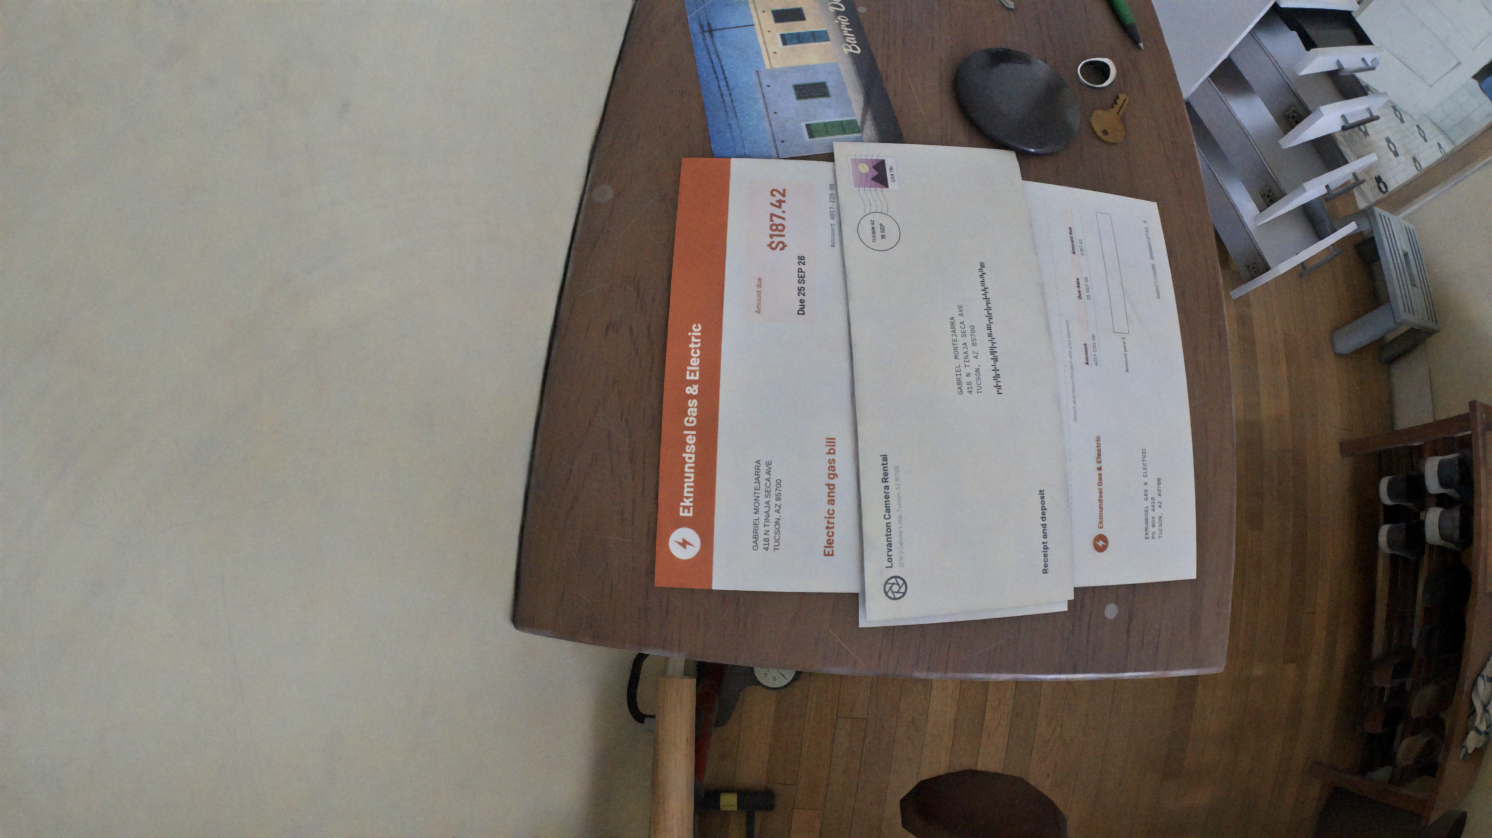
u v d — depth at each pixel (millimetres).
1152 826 932
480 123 183
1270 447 1071
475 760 223
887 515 261
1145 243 288
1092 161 299
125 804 56
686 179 292
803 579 259
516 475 261
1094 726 978
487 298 213
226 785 87
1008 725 985
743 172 293
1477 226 710
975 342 275
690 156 298
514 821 266
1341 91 787
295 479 119
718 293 282
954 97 305
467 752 215
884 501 262
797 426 271
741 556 261
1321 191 865
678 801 386
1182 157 302
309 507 124
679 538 262
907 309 278
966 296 279
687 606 259
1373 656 863
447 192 171
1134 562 258
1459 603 687
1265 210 876
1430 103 1151
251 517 104
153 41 56
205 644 88
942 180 291
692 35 313
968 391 271
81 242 54
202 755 81
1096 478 266
